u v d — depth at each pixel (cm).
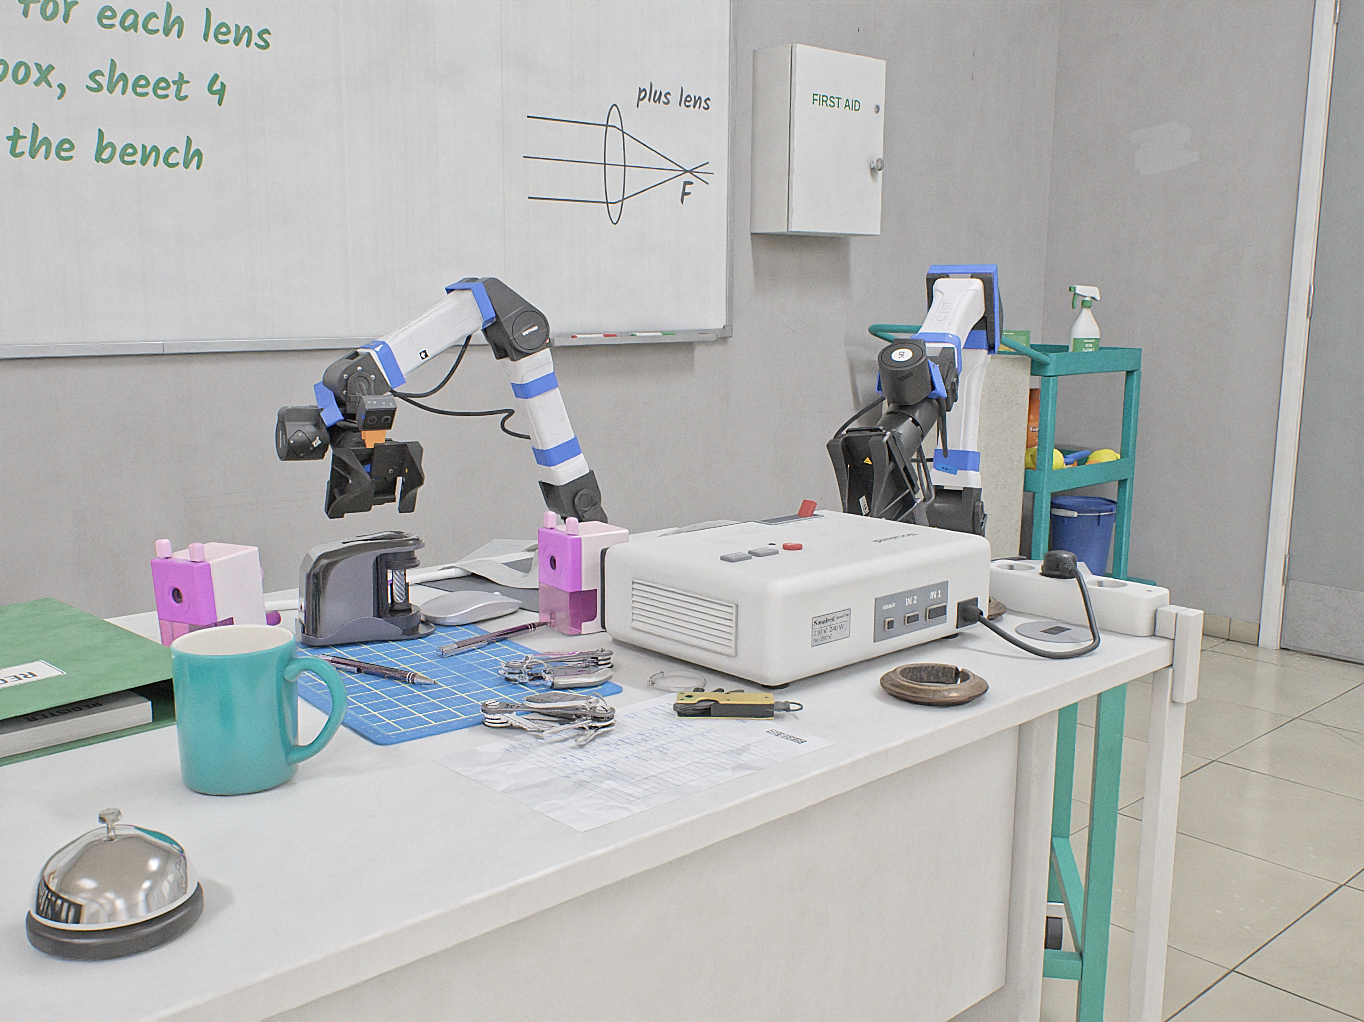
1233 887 240.5
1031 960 138.7
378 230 270.1
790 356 362.8
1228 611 410.5
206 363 250.9
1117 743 167.0
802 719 101.0
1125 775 295.7
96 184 231.4
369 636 119.9
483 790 86.4
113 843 66.2
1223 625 411.4
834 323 373.6
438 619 126.0
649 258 321.0
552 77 294.3
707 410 343.8
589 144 303.9
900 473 150.2
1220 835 263.4
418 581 145.1
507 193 290.3
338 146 261.5
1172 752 127.1
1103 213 425.6
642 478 331.4
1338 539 383.9
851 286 376.4
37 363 230.3
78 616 114.9
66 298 230.6
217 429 254.1
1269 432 394.7
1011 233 427.2
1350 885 241.7
